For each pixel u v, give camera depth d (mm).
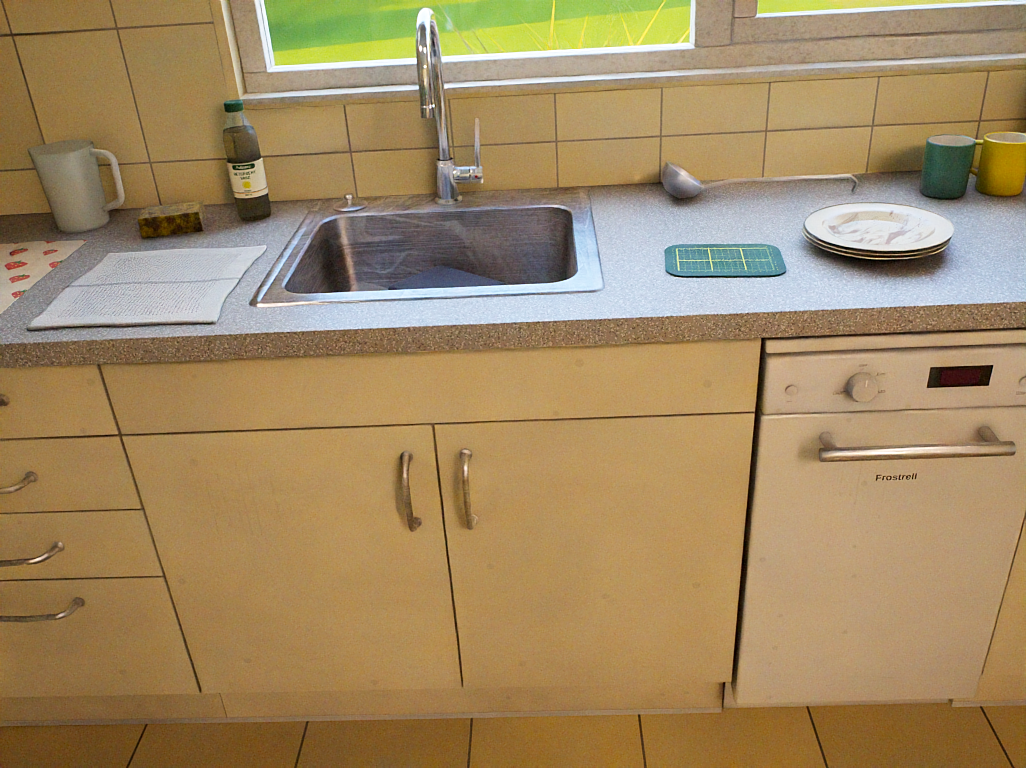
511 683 1674
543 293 1349
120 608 1607
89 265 1569
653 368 1348
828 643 1592
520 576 1549
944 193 1608
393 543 1521
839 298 1280
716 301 1295
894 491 1431
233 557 1544
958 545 1480
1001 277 1311
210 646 1647
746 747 1715
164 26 1673
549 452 1425
